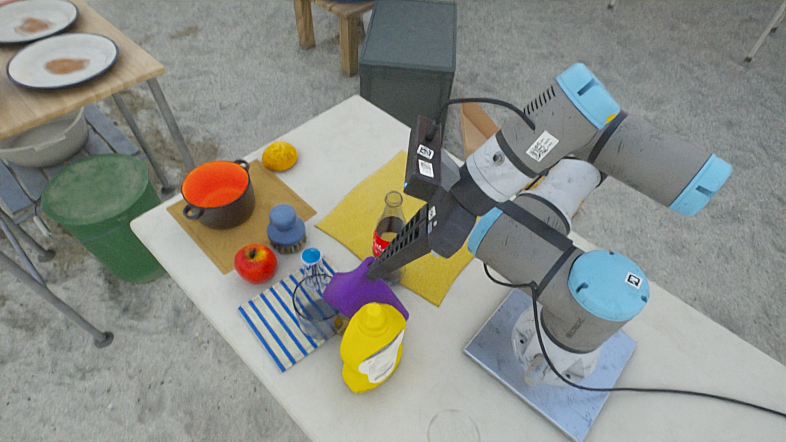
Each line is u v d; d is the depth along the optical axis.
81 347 1.396
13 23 1.073
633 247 1.732
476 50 2.600
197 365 1.375
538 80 2.430
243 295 0.707
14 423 1.252
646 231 1.785
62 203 1.279
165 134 2.035
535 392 0.617
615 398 0.628
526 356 0.621
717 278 1.656
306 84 2.322
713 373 0.657
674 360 0.667
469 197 0.446
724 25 2.917
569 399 0.613
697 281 1.644
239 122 2.109
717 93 2.419
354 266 0.750
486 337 0.666
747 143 2.160
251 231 0.787
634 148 0.422
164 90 2.242
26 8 1.108
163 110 1.087
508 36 2.716
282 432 1.264
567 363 0.584
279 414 1.294
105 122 1.727
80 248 1.628
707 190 0.402
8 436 1.230
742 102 2.375
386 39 1.827
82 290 1.521
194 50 2.482
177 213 0.805
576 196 0.582
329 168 0.894
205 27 2.642
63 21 1.087
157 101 1.066
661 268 1.674
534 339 0.605
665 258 1.704
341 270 0.744
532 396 0.614
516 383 0.624
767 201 1.918
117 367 1.361
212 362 1.382
